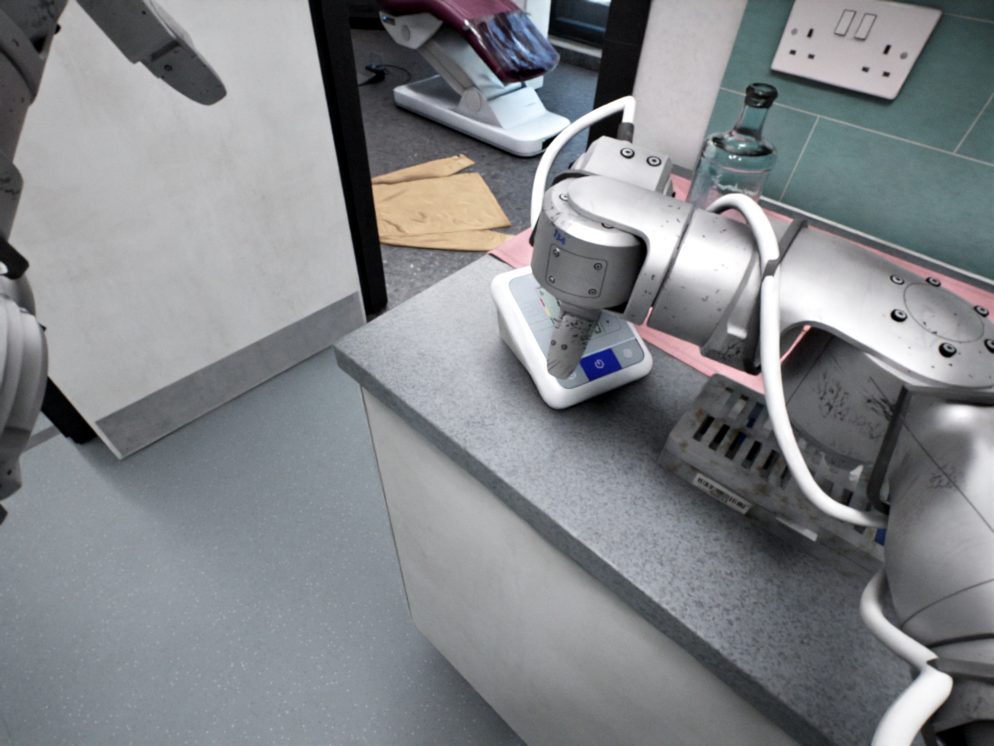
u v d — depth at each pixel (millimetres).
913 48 559
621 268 235
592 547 368
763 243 204
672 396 472
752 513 384
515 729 957
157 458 1466
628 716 541
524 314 460
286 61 1218
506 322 466
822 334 216
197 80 293
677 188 757
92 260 1142
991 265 617
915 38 554
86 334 1212
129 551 1278
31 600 1189
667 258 220
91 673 1095
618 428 443
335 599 1222
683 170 803
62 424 1416
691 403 421
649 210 225
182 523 1335
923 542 167
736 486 379
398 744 1035
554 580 487
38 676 1086
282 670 1115
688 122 771
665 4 711
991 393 182
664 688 449
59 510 1344
